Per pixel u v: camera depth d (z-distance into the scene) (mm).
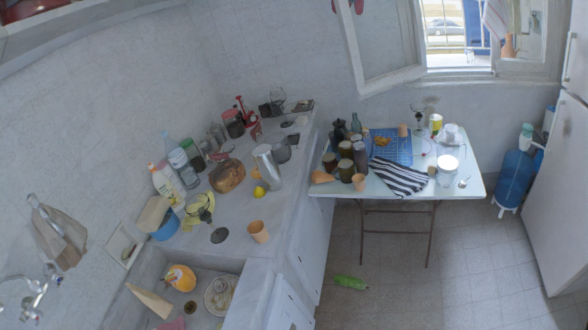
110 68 798
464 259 1336
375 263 1567
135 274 802
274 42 1343
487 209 1550
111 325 610
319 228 1430
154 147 1066
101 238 729
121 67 856
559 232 778
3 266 318
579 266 565
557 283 708
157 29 1044
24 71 415
